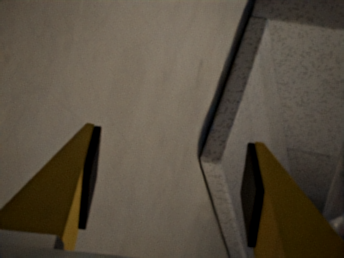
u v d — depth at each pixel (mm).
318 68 512
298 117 564
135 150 366
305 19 481
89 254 154
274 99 536
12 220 186
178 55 394
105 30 316
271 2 491
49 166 217
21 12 258
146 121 372
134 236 384
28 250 153
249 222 230
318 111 551
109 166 342
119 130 345
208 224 494
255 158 242
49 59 280
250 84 474
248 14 492
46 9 272
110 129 337
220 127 456
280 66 522
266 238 212
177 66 396
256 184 226
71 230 205
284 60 516
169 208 423
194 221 467
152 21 357
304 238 194
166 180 411
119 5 323
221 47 455
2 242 168
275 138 559
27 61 266
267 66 503
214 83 455
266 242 211
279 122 562
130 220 375
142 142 372
